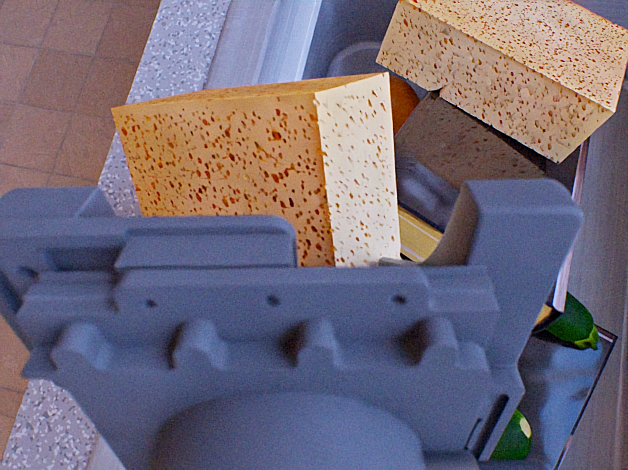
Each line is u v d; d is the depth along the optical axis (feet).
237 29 1.169
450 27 1.107
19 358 4.106
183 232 0.265
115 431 0.296
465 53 1.137
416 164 1.060
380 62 1.276
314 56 1.565
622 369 1.394
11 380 4.064
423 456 0.312
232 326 0.252
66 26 4.964
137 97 1.165
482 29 1.120
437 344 0.233
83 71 4.795
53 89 4.781
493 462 0.314
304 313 0.245
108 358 0.256
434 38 1.147
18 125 4.718
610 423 1.364
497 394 0.387
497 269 0.307
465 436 0.301
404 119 1.485
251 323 0.250
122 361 0.254
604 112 1.074
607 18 1.427
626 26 1.439
